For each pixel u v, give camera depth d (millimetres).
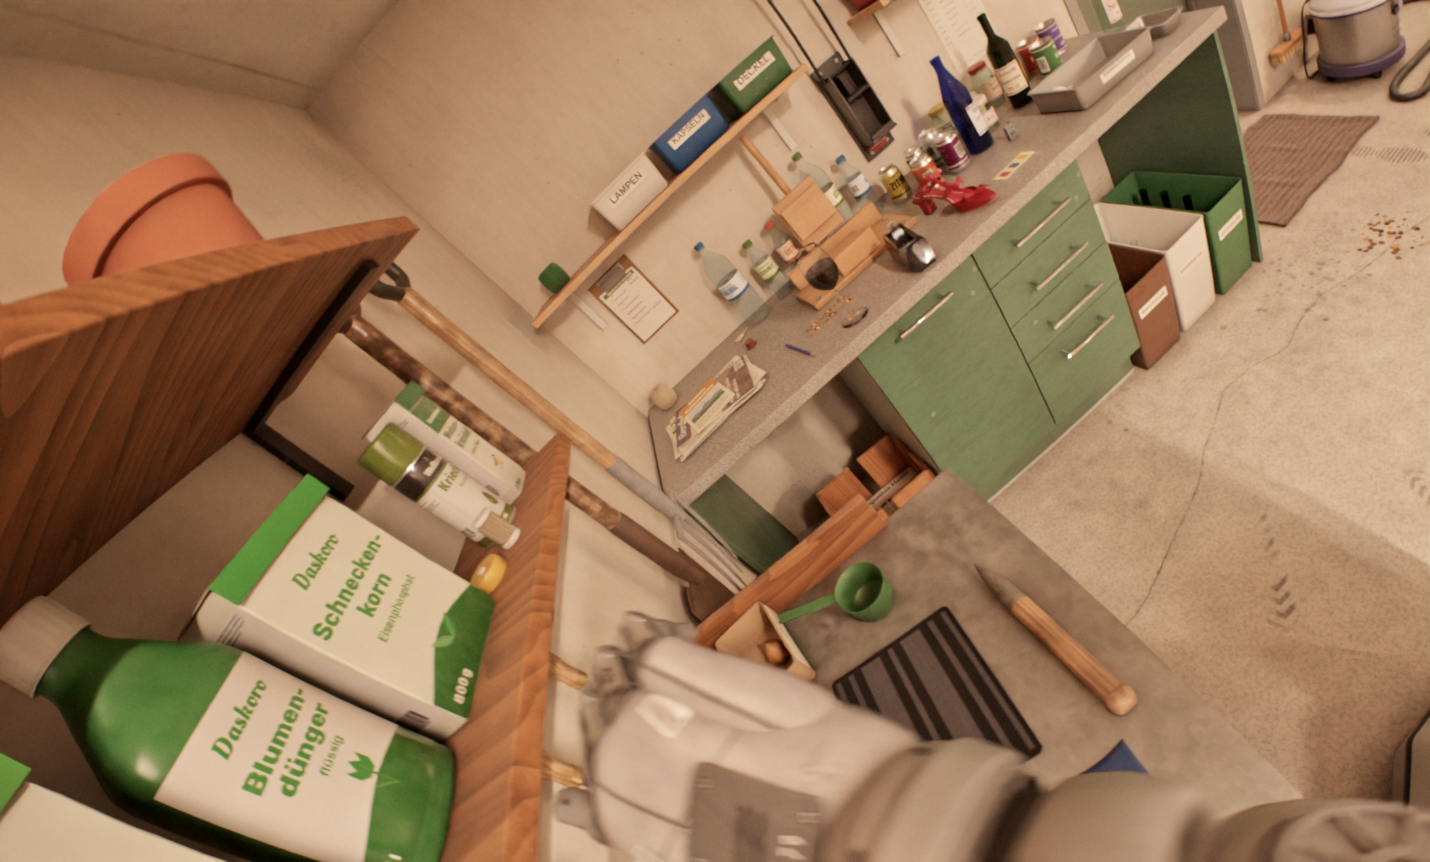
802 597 866
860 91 1419
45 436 155
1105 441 1523
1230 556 1079
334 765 233
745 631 862
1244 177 1292
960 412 1411
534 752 283
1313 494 1005
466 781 282
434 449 539
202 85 787
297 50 961
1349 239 1240
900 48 1450
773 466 2053
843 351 1200
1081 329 1384
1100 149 1750
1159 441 1392
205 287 210
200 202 330
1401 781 550
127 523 306
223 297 235
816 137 1539
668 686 150
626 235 1348
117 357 175
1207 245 1408
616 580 883
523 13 1219
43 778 181
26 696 196
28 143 386
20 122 386
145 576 302
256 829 188
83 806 130
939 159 1475
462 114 1298
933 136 1434
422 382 682
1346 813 57
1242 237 1397
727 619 853
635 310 1656
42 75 444
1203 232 1358
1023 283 1273
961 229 1183
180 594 317
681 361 1774
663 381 1791
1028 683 542
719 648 844
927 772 104
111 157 496
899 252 1208
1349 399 1042
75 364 149
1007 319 1311
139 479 282
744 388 1374
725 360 1640
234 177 721
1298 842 56
